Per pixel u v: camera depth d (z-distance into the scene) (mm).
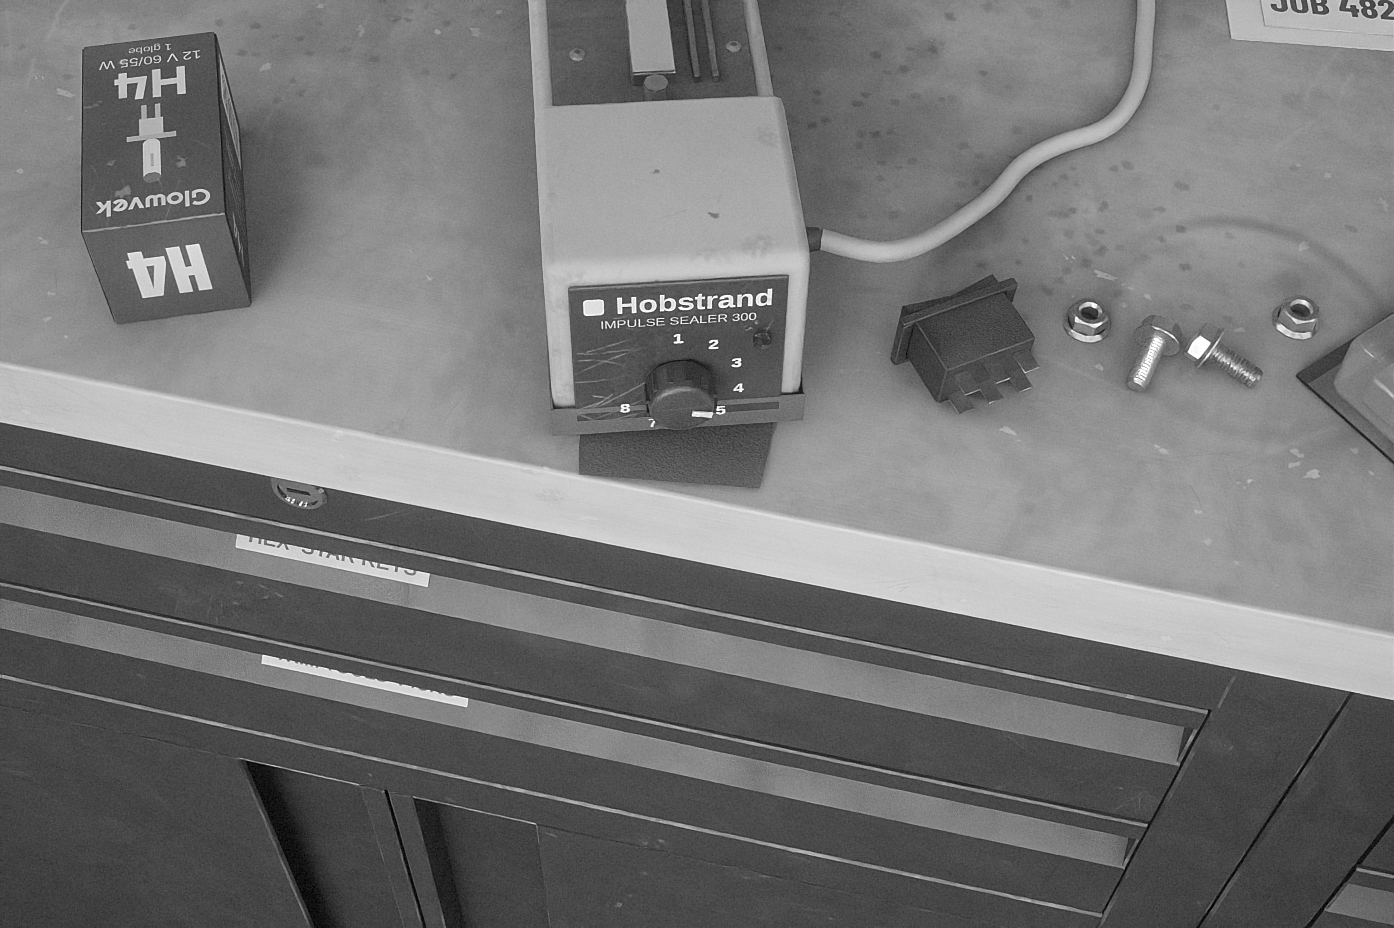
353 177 694
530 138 708
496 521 676
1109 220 688
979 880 835
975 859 818
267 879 1050
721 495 609
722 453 618
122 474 710
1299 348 652
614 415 606
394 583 745
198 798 972
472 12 752
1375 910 779
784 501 608
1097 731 712
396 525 695
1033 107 725
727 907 928
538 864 999
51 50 734
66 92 719
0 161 696
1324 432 630
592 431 612
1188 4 764
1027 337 624
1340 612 586
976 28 752
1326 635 589
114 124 638
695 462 615
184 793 970
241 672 838
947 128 716
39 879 1148
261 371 637
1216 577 593
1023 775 744
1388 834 716
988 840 799
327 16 749
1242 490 614
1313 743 673
